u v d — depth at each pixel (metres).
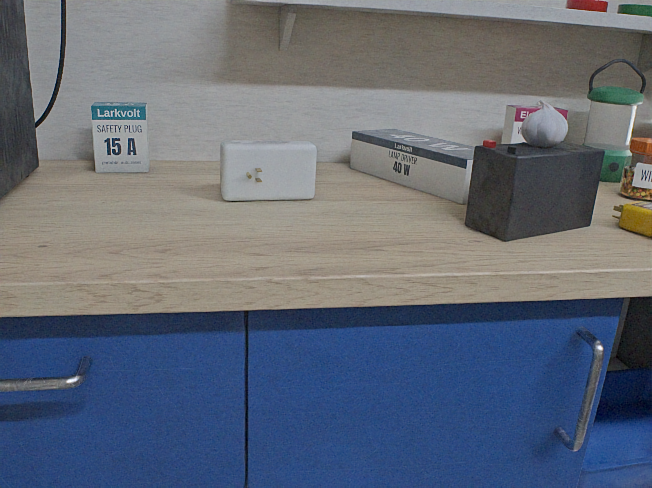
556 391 0.656
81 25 0.870
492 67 1.003
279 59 0.938
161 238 0.603
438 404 0.632
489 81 1.011
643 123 1.090
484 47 0.989
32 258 0.534
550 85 1.033
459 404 0.637
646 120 1.089
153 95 0.923
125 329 0.540
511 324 0.614
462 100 1.014
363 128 1.000
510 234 0.647
